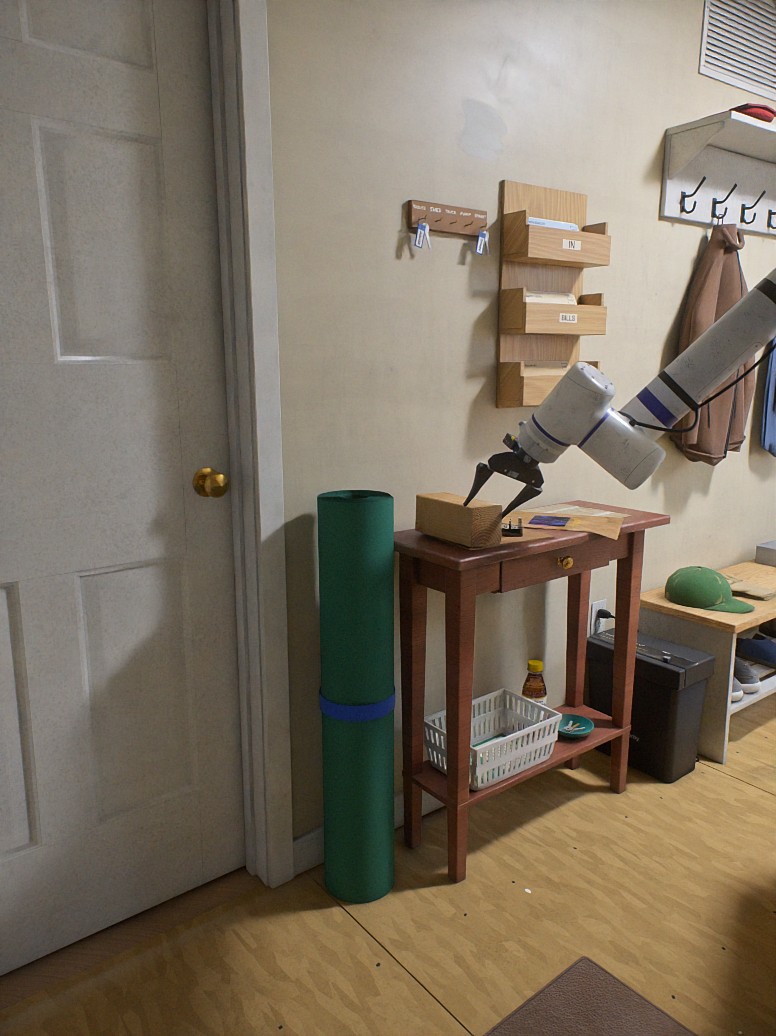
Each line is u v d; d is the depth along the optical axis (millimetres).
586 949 1632
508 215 1929
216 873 1833
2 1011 1494
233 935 1673
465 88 1822
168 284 1553
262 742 1753
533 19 1917
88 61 1406
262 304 1571
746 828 2048
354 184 1678
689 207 2394
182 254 1559
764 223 2664
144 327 1538
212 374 1636
